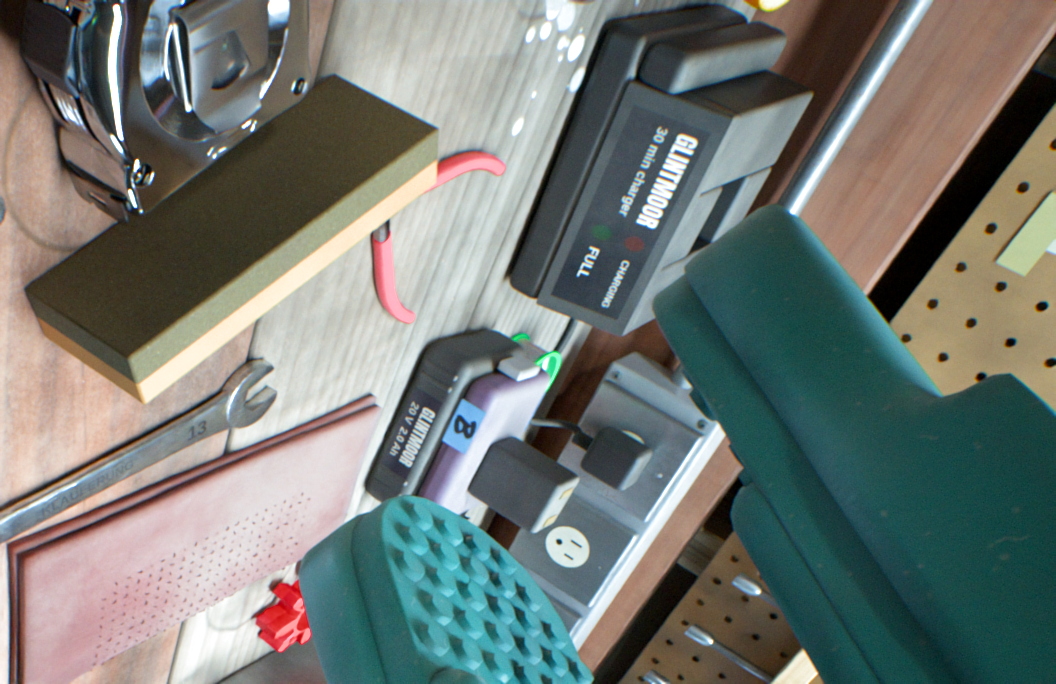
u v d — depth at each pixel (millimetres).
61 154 324
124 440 447
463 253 557
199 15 280
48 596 464
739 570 808
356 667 84
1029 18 555
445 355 589
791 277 67
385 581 85
